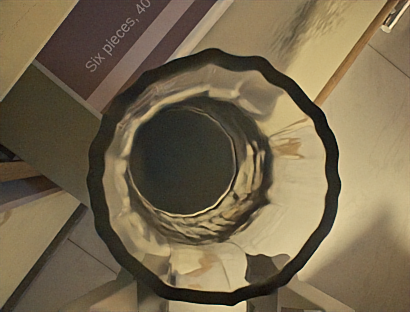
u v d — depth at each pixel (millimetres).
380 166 895
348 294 894
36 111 321
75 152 324
